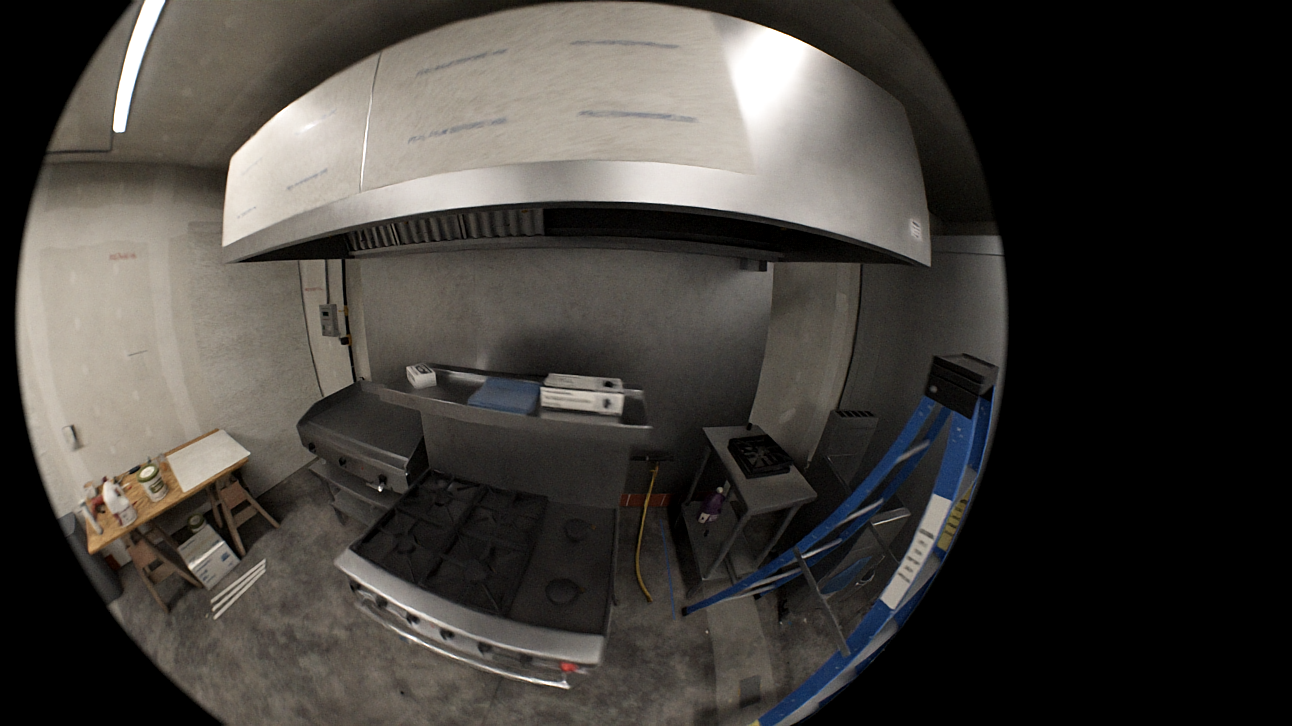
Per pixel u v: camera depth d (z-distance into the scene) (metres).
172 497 0.580
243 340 1.732
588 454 0.992
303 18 0.439
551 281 1.765
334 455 1.316
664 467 1.760
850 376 1.122
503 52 0.481
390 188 0.619
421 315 2.056
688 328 1.578
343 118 0.624
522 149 0.523
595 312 1.725
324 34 0.573
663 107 0.425
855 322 1.120
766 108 0.345
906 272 0.546
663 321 1.617
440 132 0.560
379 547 0.763
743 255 1.302
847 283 1.114
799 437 1.396
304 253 1.534
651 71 0.410
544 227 1.529
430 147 0.573
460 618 0.507
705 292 1.510
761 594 0.682
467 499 1.091
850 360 1.169
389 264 2.061
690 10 0.322
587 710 0.384
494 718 0.371
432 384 1.008
